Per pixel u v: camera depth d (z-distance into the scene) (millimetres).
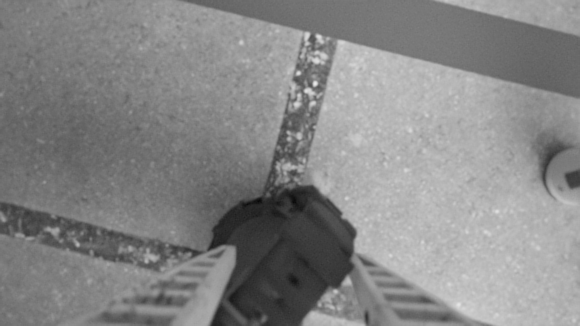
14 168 150
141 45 147
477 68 146
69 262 152
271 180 149
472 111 147
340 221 108
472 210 149
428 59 146
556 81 146
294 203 134
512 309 152
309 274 91
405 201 149
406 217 150
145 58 147
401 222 150
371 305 79
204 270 89
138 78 148
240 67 147
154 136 149
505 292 151
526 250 150
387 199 149
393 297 80
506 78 146
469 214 149
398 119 147
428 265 151
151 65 147
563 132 147
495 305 152
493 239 150
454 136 148
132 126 149
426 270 151
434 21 145
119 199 150
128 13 146
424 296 79
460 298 151
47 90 148
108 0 146
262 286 88
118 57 147
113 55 147
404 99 147
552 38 145
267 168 149
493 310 152
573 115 147
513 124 147
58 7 146
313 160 149
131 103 148
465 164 148
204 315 75
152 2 146
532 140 147
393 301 80
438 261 151
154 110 148
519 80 146
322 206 105
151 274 152
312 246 91
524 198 149
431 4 145
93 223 151
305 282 90
